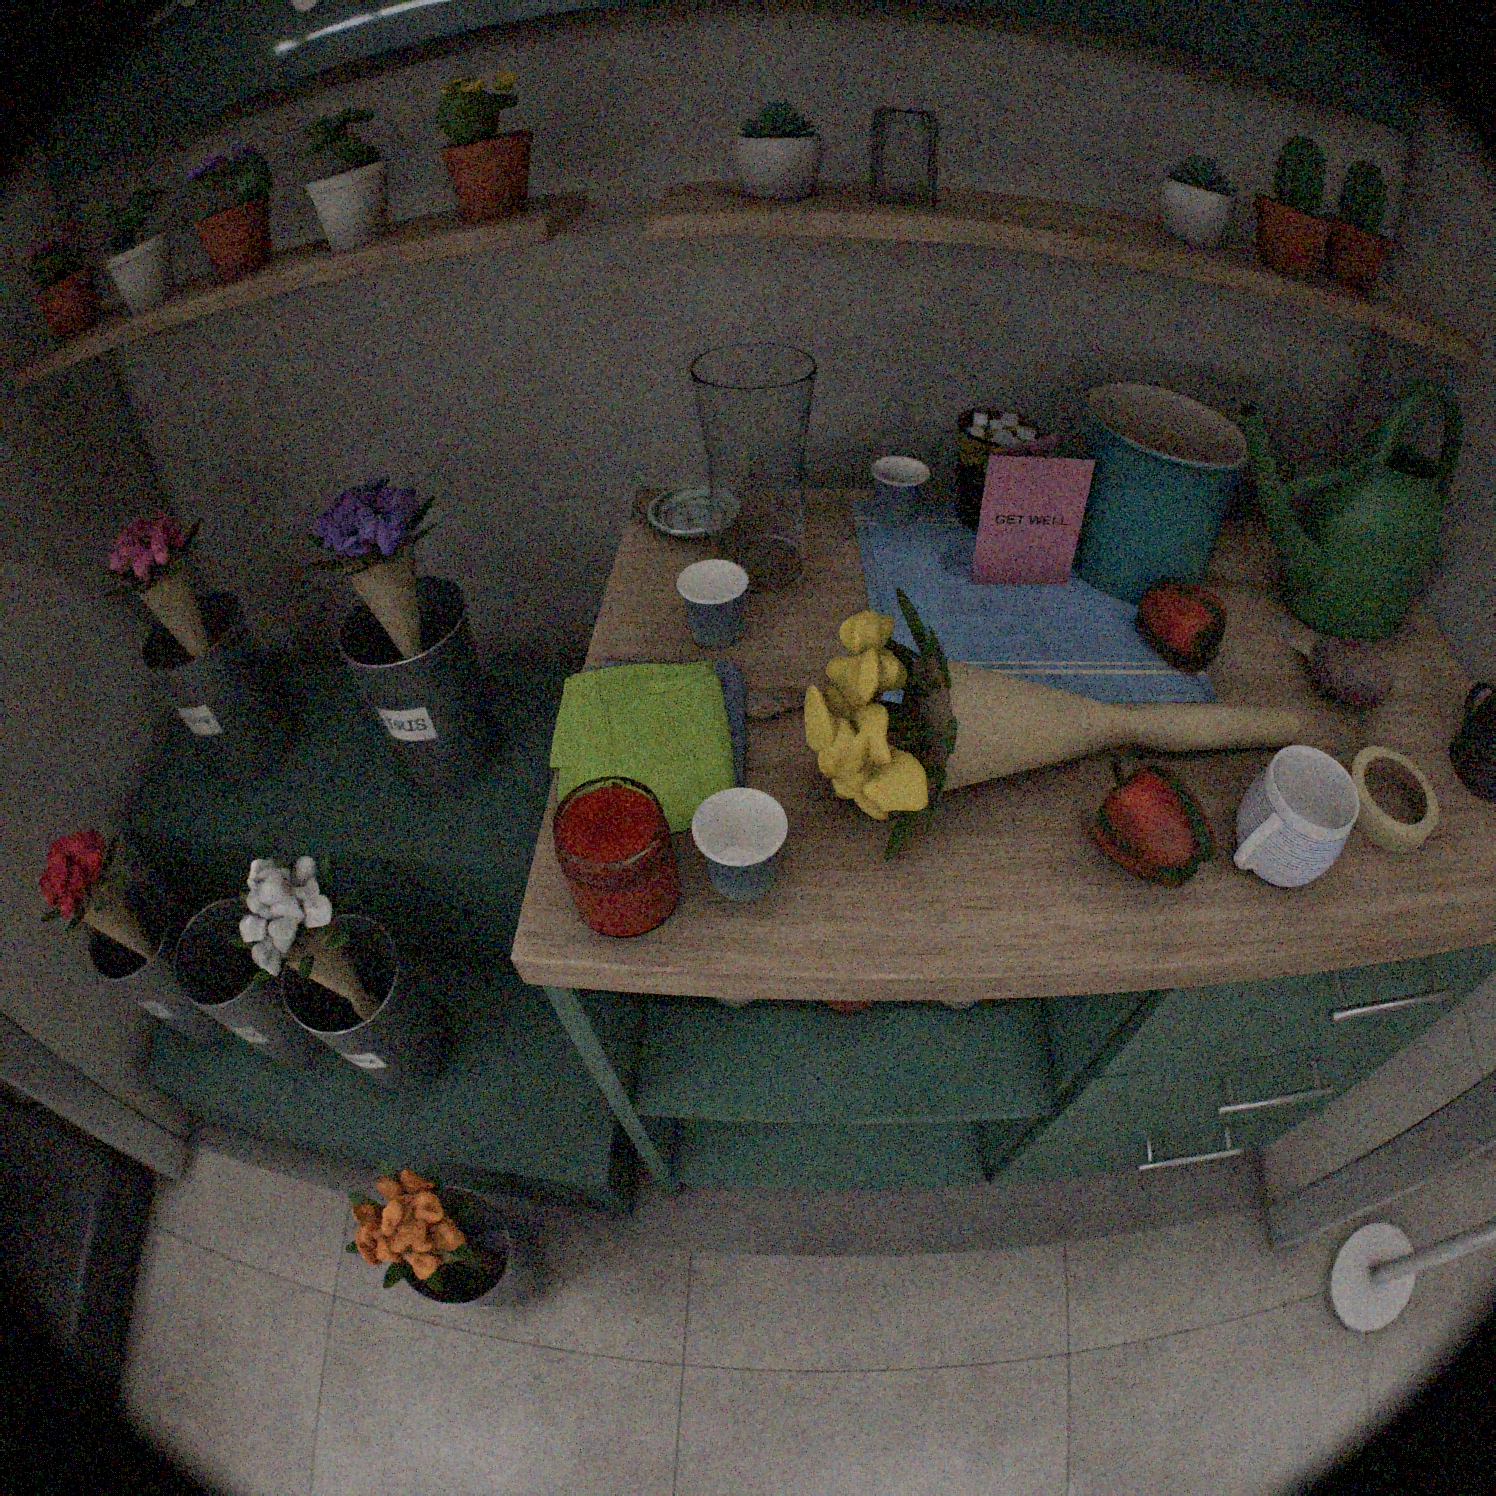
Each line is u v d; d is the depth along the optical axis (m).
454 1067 1.135
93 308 0.757
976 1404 0.927
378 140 0.794
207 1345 0.910
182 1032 1.089
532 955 0.548
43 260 0.640
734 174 0.856
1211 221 0.633
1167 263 0.630
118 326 0.704
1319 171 0.542
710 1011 0.923
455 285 0.964
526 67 0.740
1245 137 0.718
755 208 0.652
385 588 0.914
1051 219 0.667
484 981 1.237
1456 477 0.749
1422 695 0.698
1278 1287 0.973
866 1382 0.970
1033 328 0.980
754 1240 1.146
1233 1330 0.938
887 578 0.819
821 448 1.144
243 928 0.813
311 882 0.858
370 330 1.005
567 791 0.640
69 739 0.993
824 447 1.143
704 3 0.683
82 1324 0.772
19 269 0.698
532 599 1.369
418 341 1.024
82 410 0.933
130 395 1.039
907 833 0.578
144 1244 1.020
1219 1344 0.926
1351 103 0.551
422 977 1.239
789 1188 1.118
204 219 0.656
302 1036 1.071
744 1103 0.845
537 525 1.259
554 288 0.974
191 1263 1.017
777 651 0.751
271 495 1.209
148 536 0.880
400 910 1.162
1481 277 0.601
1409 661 0.735
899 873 0.588
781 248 0.929
